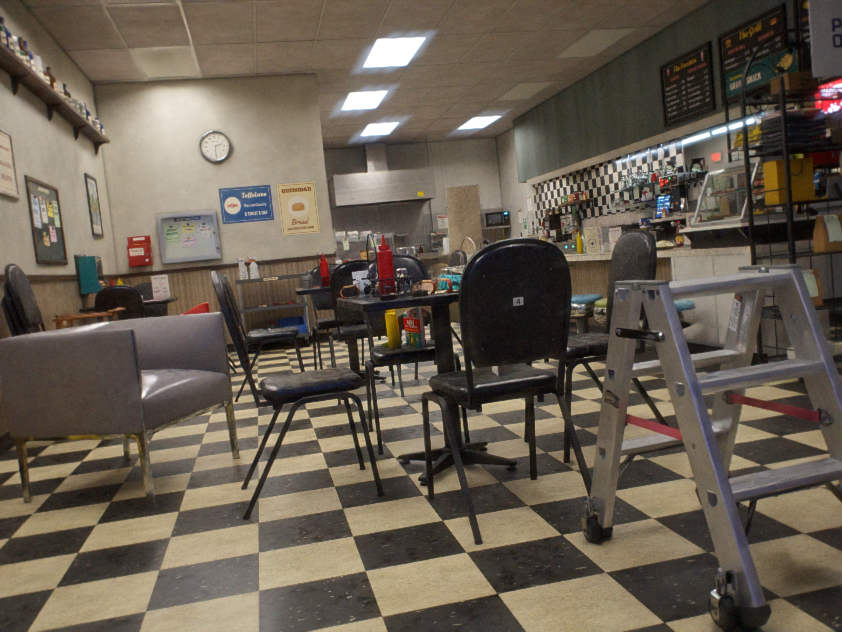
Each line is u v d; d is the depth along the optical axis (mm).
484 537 2407
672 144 9419
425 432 2784
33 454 4375
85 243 7346
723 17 7732
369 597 2059
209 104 8965
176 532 2755
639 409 3962
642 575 2025
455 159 15752
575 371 5324
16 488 3630
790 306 1988
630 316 1998
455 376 2687
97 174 8343
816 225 4371
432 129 14151
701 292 1914
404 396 5019
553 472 3019
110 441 4524
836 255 6153
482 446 3425
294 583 2201
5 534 2936
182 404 3374
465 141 15776
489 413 4235
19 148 5539
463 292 2318
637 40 9211
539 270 2366
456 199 11665
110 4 6304
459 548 2338
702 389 1822
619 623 1785
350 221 15357
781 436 3200
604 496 2247
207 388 3564
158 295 7291
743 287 1949
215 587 2229
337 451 3718
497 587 2041
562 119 11867
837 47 3954
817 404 1940
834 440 1901
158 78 8718
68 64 7524
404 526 2579
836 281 6186
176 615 2068
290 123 9170
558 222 12657
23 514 3182
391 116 12467
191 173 8963
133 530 2827
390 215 15520
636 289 1950
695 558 2096
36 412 3262
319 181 9278
